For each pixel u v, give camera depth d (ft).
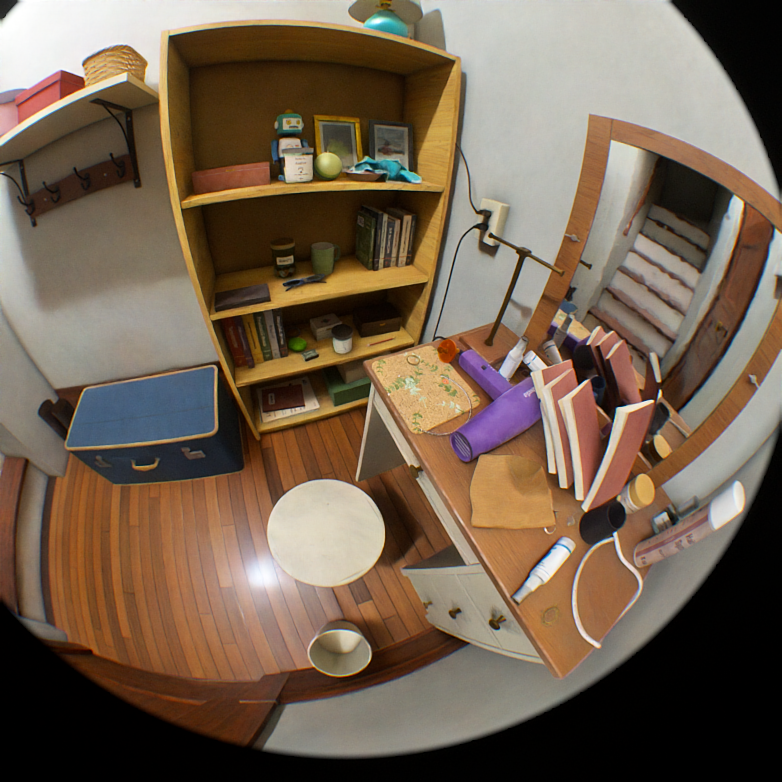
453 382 1.518
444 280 2.896
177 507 2.427
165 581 1.508
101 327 2.623
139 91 1.183
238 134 2.090
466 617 0.801
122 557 1.542
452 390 1.465
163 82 1.022
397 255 3.012
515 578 0.549
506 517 0.767
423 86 2.025
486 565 0.647
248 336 2.755
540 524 0.695
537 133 1.330
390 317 3.460
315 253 2.687
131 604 1.018
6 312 1.680
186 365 3.504
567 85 0.909
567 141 1.134
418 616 1.475
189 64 1.396
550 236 1.532
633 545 0.387
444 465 1.080
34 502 1.318
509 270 1.993
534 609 0.386
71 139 1.345
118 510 2.092
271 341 2.934
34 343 2.143
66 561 0.993
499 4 0.894
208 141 2.015
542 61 0.962
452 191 2.421
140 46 1.143
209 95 1.744
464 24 1.328
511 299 2.031
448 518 1.048
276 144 2.004
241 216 2.590
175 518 2.288
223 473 2.938
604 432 0.913
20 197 1.256
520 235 1.798
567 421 0.899
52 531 1.236
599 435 0.910
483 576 0.736
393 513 2.656
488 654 0.505
